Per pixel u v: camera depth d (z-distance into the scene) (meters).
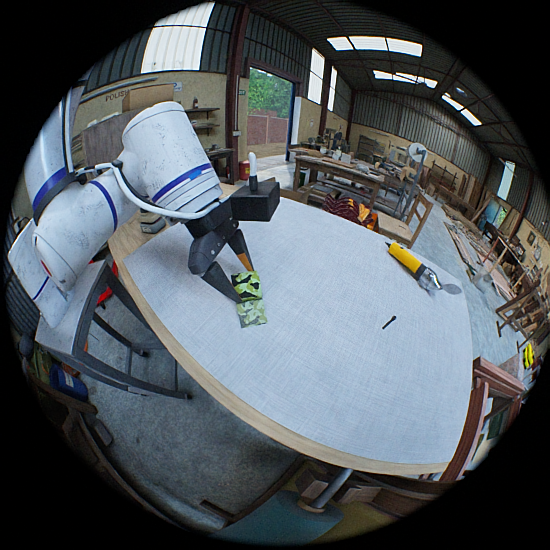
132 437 0.409
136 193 0.141
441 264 1.890
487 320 1.126
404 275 0.418
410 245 1.398
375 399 0.204
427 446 0.103
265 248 0.452
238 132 2.554
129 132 0.102
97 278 0.311
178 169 0.154
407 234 1.439
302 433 0.172
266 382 0.229
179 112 0.129
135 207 0.202
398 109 5.180
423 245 2.191
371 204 2.008
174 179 0.159
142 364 0.828
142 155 0.127
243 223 0.536
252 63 1.768
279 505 0.074
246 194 0.174
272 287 0.363
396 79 3.018
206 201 0.192
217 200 0.221
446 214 4.123
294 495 0.116
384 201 2.673
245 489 0.357
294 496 0.113
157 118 0.109
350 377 0.236
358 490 0.085
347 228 0.563
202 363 0.238
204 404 0.750
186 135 0.147
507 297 1.344
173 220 0.183
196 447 0.530
